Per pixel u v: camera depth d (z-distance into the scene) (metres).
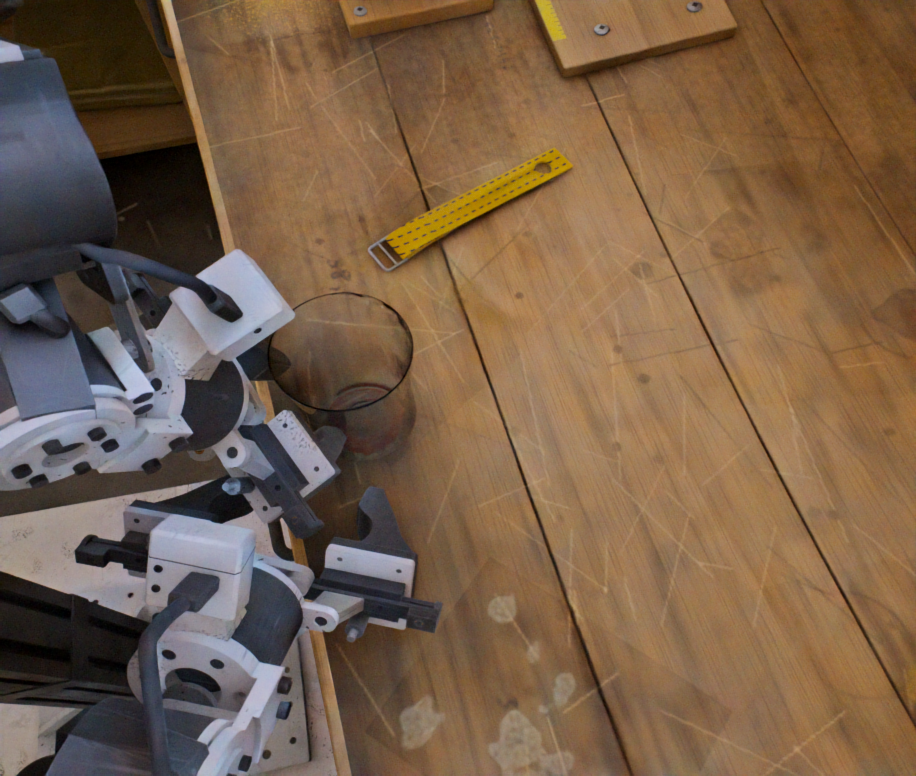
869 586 0.537
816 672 0.517
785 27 0.731
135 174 1.800
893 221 0.650
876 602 0.533
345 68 0.726
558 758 0.499
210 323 0.356
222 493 0.470
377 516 0.464
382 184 0.676
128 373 0.334
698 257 0.640
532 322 0.621
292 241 0.655
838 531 0.552
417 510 0.562
